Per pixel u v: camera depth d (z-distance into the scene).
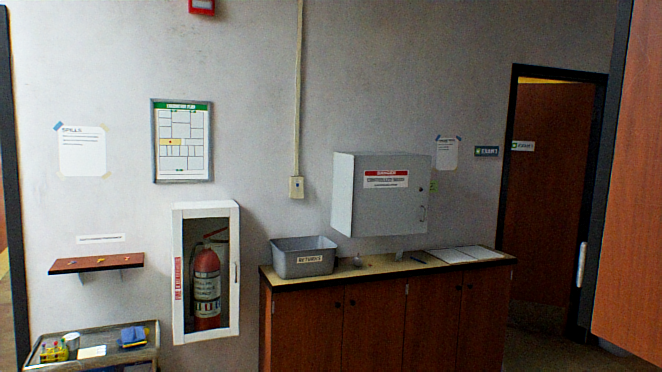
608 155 0.474
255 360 2.298
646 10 0.433
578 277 0.510
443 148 2.558
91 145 1.852
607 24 2.928
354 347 2.199
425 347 2.379
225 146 2.070
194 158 2.020
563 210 3.288
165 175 1.982
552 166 3.277
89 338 1.890
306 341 2.086
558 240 3.326
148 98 1.910
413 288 2.287
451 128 2.561
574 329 3.337
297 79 2.144
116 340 1.833
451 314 2.416
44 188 1.809
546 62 2.769
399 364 2.327
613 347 3.166
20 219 1.783
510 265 2.535
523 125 3.312
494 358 2.600
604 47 2.950
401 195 2.182
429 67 2.440
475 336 2.512
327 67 2.208
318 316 2.091
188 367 2.163
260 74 2.083
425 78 2.441
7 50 1.683
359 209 2.101
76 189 1.855
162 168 1.972
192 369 2.172
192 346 2.155
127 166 1.919
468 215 2.710
